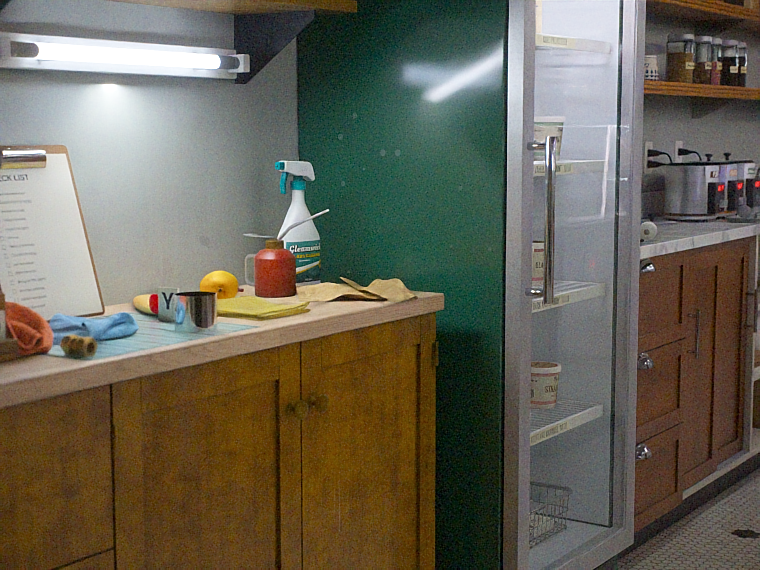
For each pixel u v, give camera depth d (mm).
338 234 2921
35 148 2331
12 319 2023
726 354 4344
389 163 2825
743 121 5438
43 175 2330
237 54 2682
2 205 2242
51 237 2313
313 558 2392
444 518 2836
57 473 1864
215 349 2098
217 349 2102
